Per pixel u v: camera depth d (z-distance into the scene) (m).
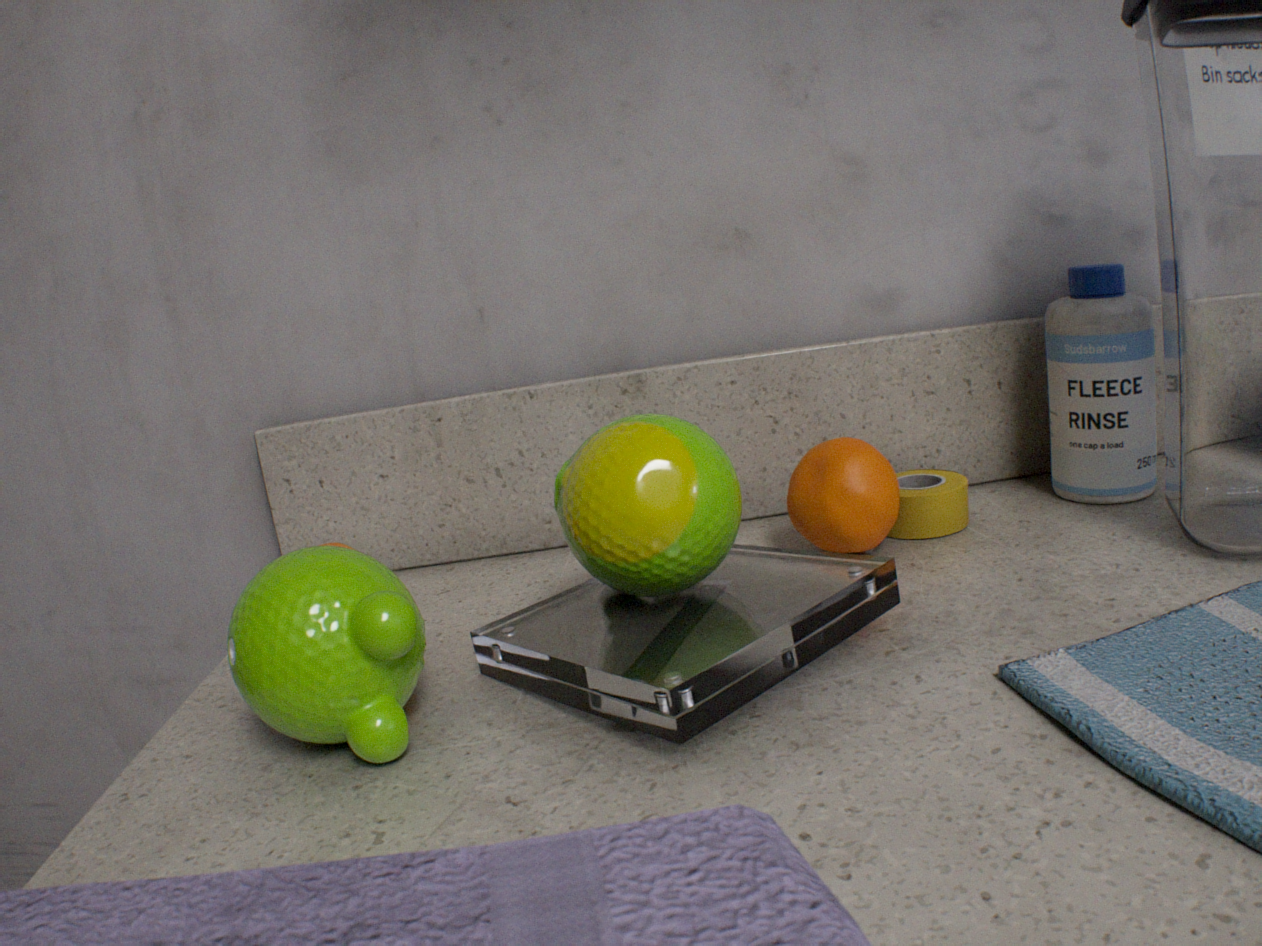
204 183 0.500
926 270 0.528
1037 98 0.505
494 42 0.489
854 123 0.507
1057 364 0.468
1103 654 0.295
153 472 0.539
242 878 0.108
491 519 0.534
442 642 0.418
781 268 0.525
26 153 0.488
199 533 0.549
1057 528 0.443
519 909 0.099
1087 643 0.305
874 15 0.492
